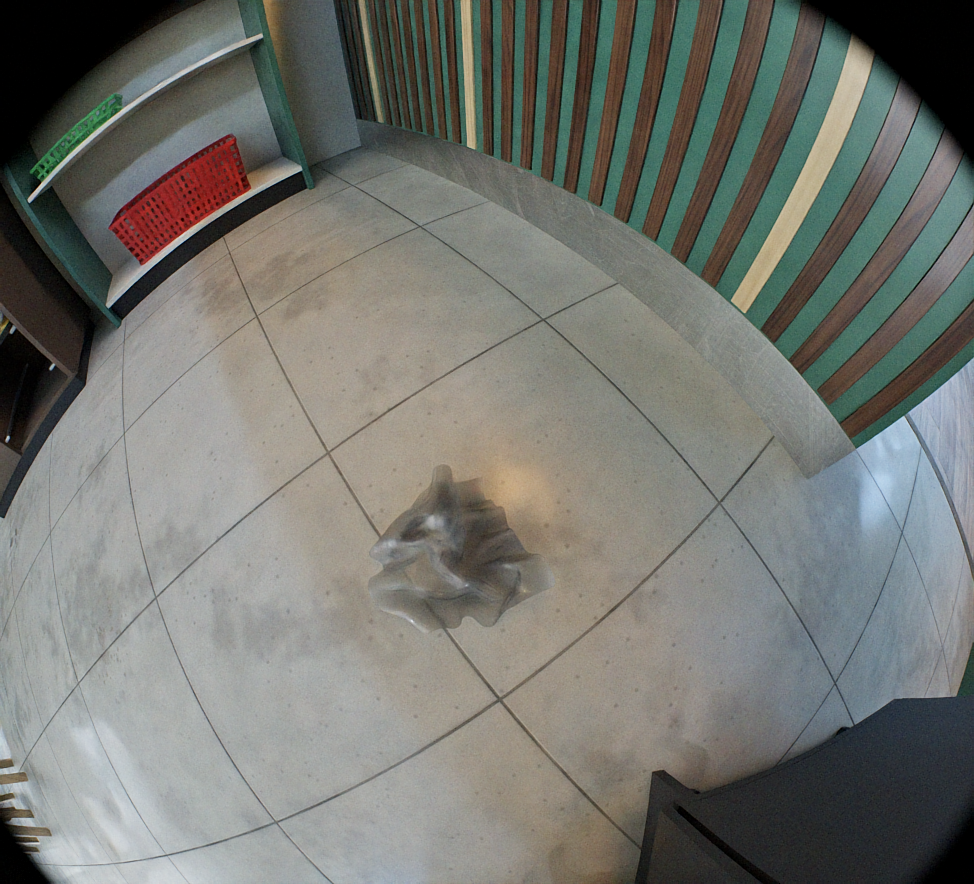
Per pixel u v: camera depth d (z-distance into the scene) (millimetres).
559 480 500
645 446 515
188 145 516
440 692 415
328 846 330
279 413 542
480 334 582
